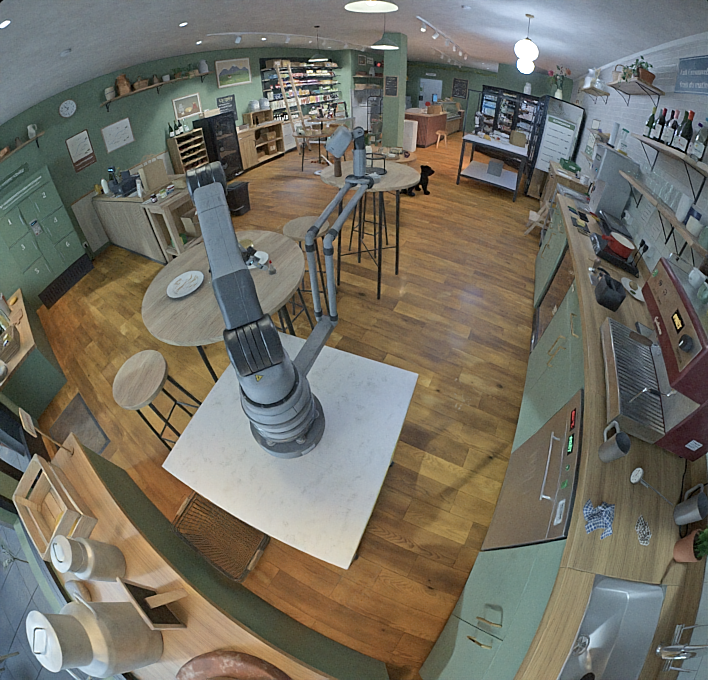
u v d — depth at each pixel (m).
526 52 1.569
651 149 1.106
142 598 0.527
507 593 0.681
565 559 0.496
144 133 3.160
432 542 1.283
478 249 3.010
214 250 0.470
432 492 1.463
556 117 3.020
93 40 0.830
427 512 1.392
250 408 0.581
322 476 0.692
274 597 1.091
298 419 0.627
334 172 1.762
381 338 2.177
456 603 1.051
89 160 2.561
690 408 0.468
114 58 1.530
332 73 5.828
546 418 1.176
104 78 1.947
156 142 3.455
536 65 3.543
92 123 2.261
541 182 4.013
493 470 1.517
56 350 2.142
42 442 1.443
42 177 1.819
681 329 0.464
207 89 3.649
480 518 1.343
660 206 0.858
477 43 3.146
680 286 0.494
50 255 2.398
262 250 1.178
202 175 0.461
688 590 0.250
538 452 1.092
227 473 0.687
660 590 0.320
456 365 2.011
